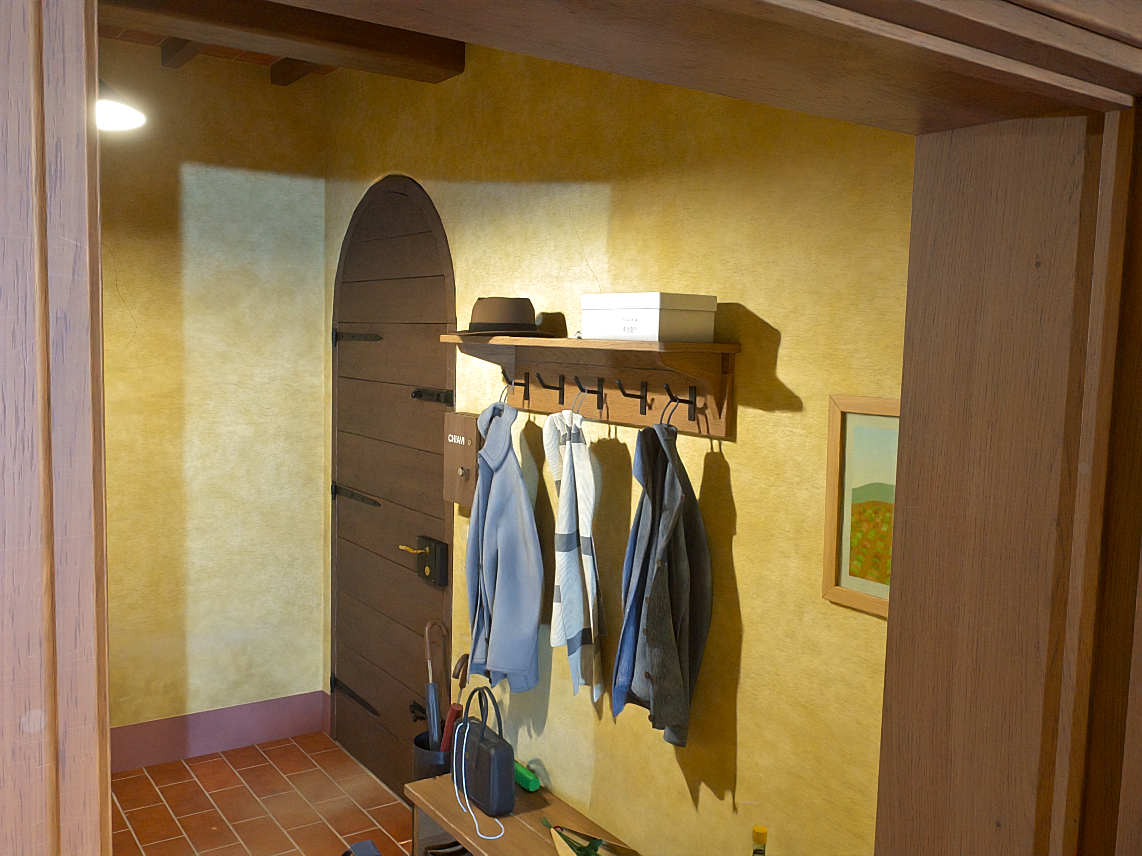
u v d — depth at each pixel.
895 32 0.783
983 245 1.137
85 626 0.458
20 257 0.415
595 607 2.827
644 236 2.678
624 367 2.730
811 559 2.239
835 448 2.142
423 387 3.778
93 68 0.475
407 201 3.829
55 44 0.429
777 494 2.316
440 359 3.652
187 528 4.304
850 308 2.128
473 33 0.839
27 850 0.438
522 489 3.014
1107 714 1.040
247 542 4.454
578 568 2.847
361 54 3.247
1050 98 1.006
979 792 1.164
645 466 2.446
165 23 2.970
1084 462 1.038
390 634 4.083
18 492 0.423
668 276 2.603
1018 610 1.117
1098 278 1.020
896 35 0.784
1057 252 1.067
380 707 4.188
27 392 0.421
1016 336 1.108
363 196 4.157
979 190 1.139
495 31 0.832
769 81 0.969
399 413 3.947
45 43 0.427
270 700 4.581
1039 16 0.816
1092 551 1.035
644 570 2.484
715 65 0.918
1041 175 1.079
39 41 0.426
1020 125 1.096
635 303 2.360
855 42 0.795
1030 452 1.099
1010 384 1.116
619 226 2.764
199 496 4.319
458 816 2.955
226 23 2.992
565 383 2.959
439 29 0.831
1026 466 1.103
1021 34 0.806
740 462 2.411
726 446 2.448
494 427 3.042
